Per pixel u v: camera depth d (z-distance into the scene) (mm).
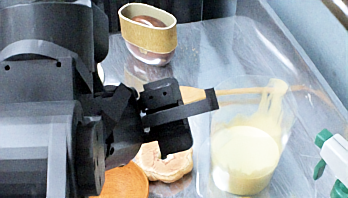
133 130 354
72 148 204
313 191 706
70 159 201
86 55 285
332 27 736
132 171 684
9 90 258
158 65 903
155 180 711
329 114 715
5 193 201
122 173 694
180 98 383
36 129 205
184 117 362
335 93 768
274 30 853
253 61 920
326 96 716
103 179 258
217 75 890
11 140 202
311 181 719
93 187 218
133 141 355
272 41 870
